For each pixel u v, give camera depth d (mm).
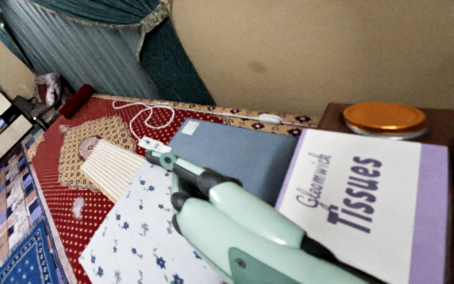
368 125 306
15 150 3495
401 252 199
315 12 550
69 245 849
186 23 865
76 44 1711
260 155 621
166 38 877
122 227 649
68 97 2658
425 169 226
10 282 1327
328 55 593
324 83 650
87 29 1390
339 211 244
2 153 3552
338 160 278
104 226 718
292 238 74
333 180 267
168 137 942
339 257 220
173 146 871
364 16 492
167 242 534
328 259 67
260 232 80
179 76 988
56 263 1207
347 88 615
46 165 1553
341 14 517
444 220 197
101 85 1953
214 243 90
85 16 1154
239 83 881
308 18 569
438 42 441
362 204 237
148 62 1084
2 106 3535
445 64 455
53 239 1368
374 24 489
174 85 1078
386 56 511
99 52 1514
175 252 510
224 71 894
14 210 1993
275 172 565
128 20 951
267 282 72
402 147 249
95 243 692
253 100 890
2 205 2244
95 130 1461
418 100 524
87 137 1461
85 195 1014
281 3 589
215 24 776
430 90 497
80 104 1975
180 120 974
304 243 73
